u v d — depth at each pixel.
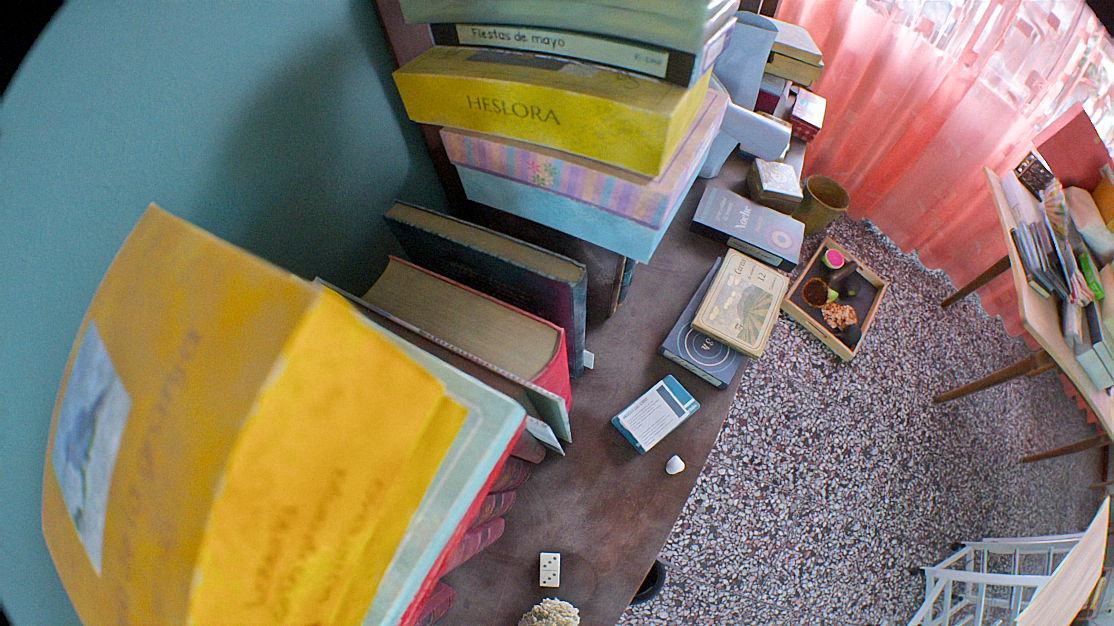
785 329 1.342
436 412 0.134
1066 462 1.005
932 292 1.409
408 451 0.118
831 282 1.373
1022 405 1.177
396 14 0.218
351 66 0.235
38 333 0.073
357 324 0.073
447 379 0.175
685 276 0.600
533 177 0.253
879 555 1.022
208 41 0.107
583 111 0.188
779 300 0.534
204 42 0.105
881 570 0.999
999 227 0.990
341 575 0.098
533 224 0.425
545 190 0.261
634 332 0.567
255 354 0.057
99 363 0.058
